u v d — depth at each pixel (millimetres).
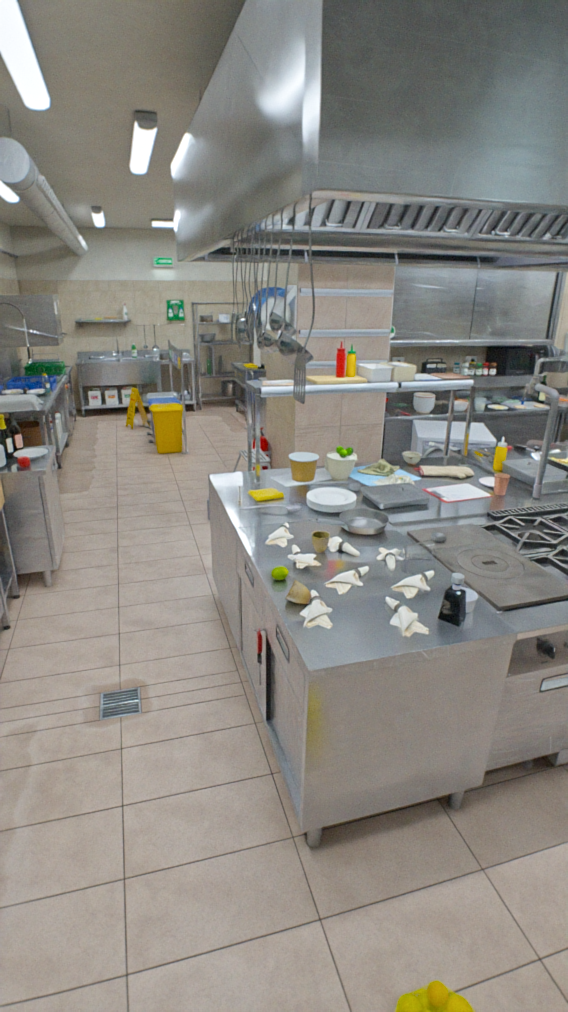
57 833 2036
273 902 1806
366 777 1874
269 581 2121
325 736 1745
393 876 1890
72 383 9273
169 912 1773
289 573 2182
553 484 3041
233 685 2839
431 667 1759
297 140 1008
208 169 1903
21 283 8522
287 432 4755
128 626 3336
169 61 2382
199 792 2218
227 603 3087
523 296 5093
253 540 2471
